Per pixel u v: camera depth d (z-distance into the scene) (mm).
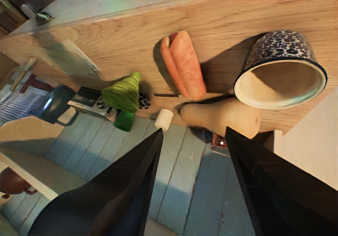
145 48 290
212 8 186
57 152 746
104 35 298
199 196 450
